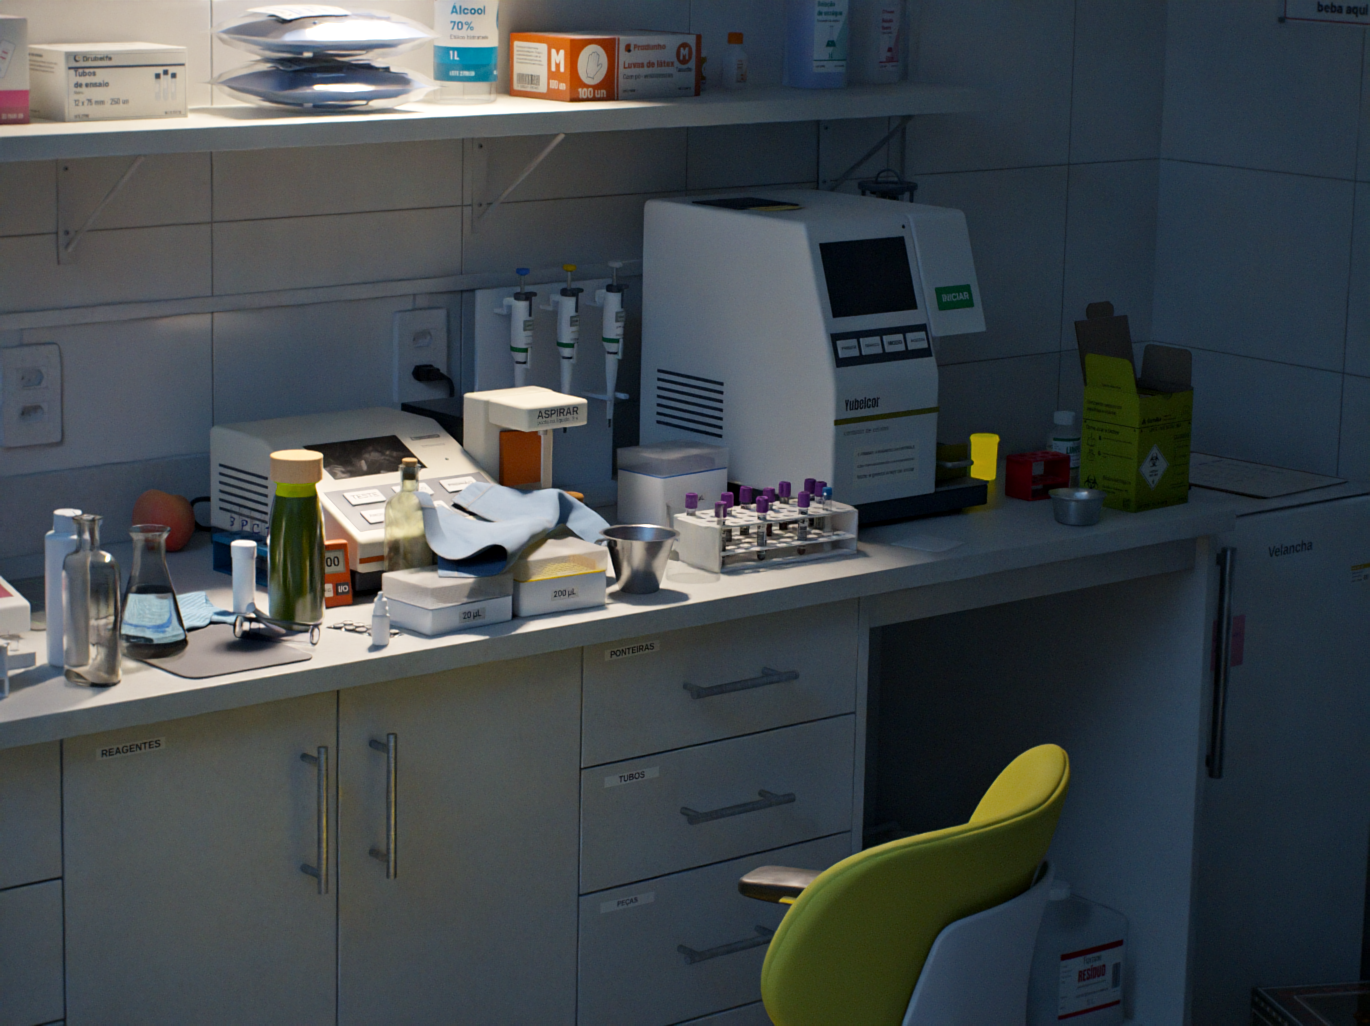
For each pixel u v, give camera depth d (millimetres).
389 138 4132
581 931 3992
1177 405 4602
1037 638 4915
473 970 3892
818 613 4164
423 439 4188
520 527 3908
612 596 4005
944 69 5087
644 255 4594
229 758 3616
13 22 3895
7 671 3473
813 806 4215
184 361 4283
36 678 3562
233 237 4301
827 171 4958
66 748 3479
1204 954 4944
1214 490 5007
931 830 5136
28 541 4154
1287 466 5309
